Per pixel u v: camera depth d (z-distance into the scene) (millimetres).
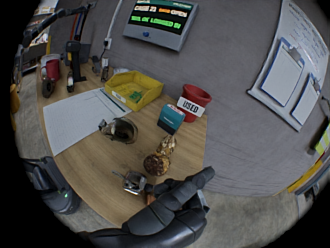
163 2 338
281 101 352
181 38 392
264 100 398
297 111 321
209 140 590
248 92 413
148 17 385
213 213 585
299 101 301
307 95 263
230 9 309
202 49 425
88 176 104
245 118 476
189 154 270
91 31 557
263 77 367
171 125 296
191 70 476
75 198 191
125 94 387
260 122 454
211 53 421
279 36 261
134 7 375
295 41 222
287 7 151
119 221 61
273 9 215
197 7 325
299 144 377
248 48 358
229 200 748
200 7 346
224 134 546
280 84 329
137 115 328
